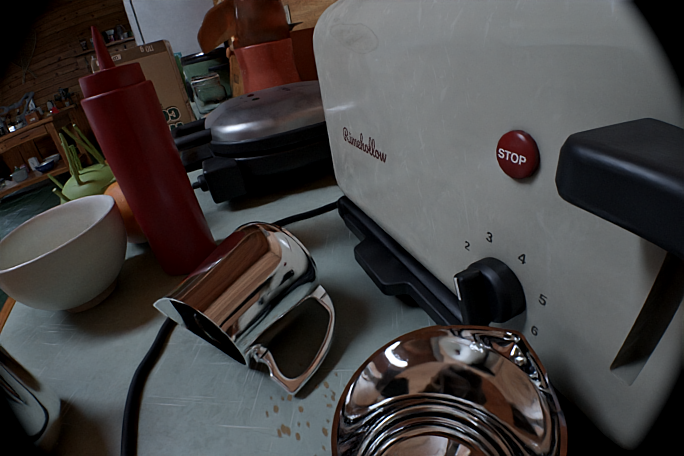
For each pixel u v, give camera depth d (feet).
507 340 0.320
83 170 1.266
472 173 0.383
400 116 0.488
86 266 0.759
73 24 16.446
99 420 0.571
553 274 0.315
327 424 0.524
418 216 0.540
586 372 0.306
